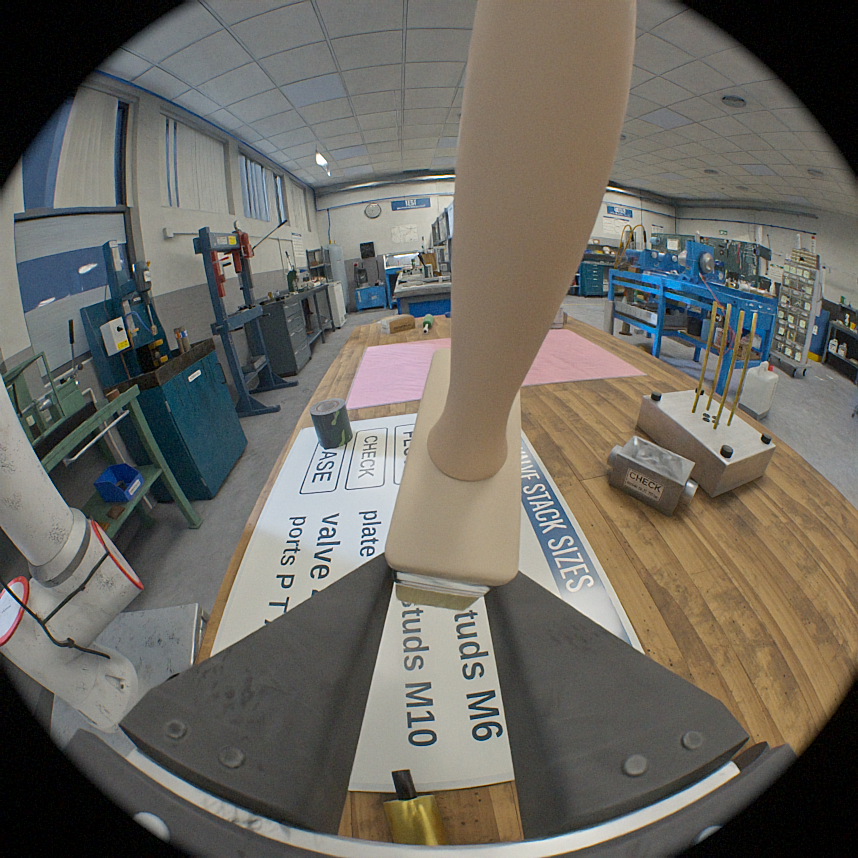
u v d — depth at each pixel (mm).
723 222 4738
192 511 1410
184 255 1953
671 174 3986
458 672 161
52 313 810
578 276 7044
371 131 3213
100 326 1123
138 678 226
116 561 228
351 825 72
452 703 143
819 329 2723
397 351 762
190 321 2146
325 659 55
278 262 4099
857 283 1574
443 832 63
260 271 3513
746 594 149
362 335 970
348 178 5449
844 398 1768
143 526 1394
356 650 62
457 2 772
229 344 2286
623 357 619
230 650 51
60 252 756
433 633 188
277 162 3552
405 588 105
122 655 237
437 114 2866
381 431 430
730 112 1136
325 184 5534
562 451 355
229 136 2175
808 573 129
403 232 6474
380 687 155
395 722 134
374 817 78
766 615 125
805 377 2383
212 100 1362
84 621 166
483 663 165
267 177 3488
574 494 292
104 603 199
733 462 226
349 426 413
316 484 342
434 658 171
